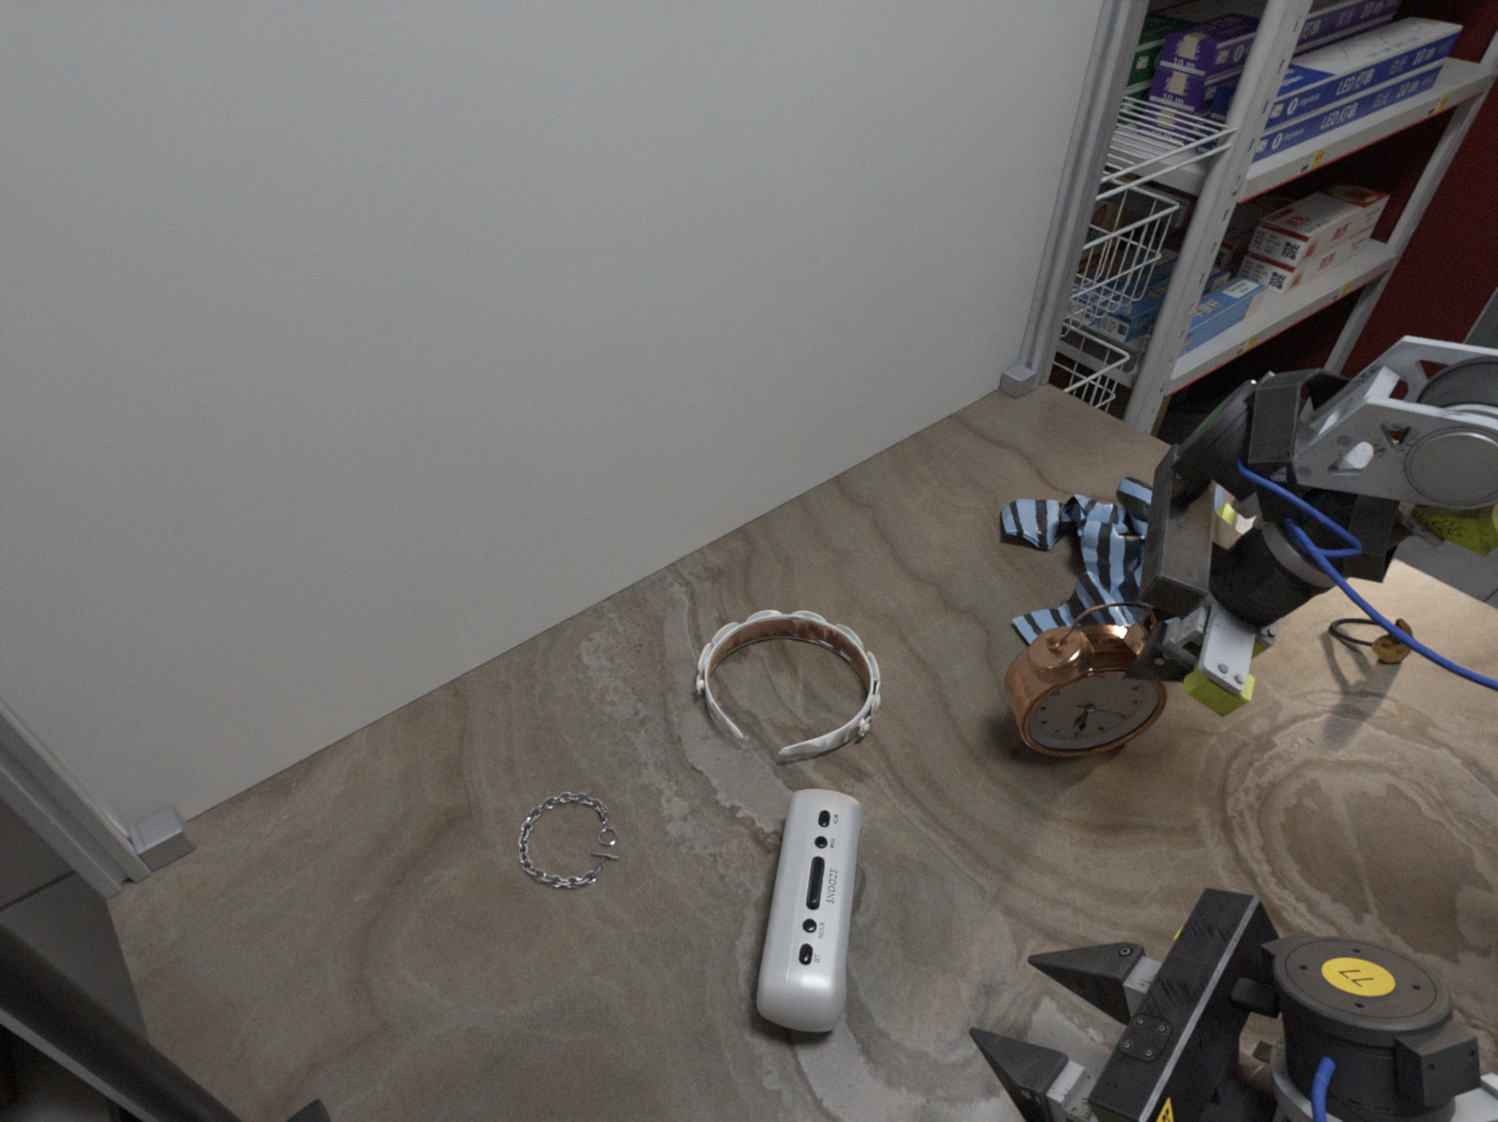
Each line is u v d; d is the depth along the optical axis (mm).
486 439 686
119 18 434
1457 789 724
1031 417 1091
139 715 629
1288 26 1224
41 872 788
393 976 618
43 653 567
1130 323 1669
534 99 574
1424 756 746
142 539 566
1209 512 571
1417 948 634
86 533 544
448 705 781
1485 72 1716
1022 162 922
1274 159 1431
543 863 676
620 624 849
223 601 622
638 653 823
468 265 604
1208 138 1257
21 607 545
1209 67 1396
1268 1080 406
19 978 329
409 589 716
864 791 720
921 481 1003
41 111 434
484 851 683
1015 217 964
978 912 649
